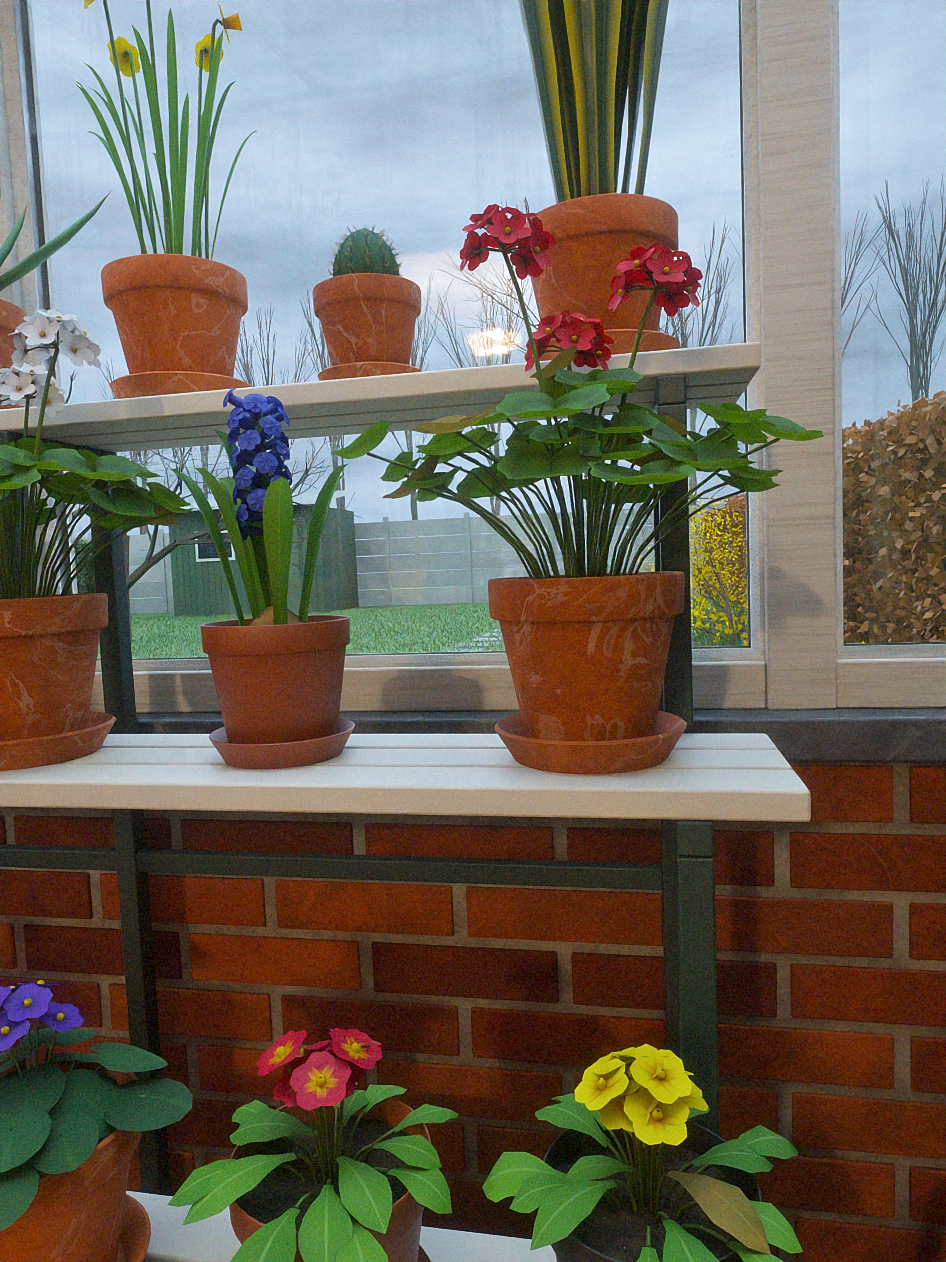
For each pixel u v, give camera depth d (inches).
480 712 32.49
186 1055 35.45
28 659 22.23
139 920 33.27
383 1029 33.43
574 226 23.71
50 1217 16.54
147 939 33.76
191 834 34.37
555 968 31.83
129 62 29.14
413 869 30.90
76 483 24.41
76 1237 17.04
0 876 36.38
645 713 19.90
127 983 33.58
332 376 26.26
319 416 26.99
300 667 21.05
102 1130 17.29
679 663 23.39
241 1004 34.59
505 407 17.58
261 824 33.71
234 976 34.58
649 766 19.74
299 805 19.65
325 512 23.42
